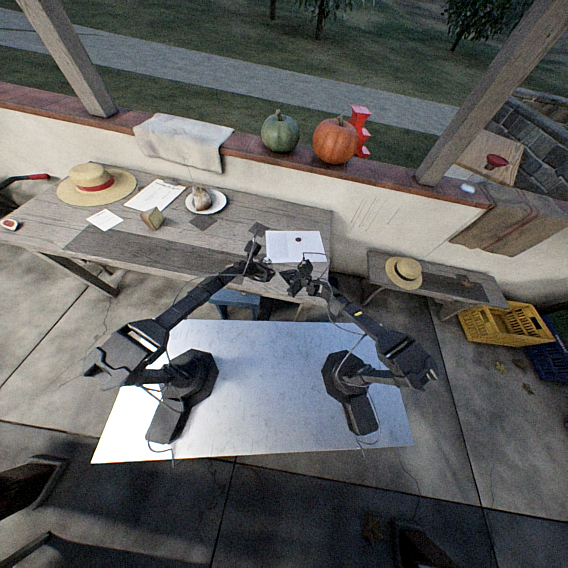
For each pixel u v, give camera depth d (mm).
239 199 1217
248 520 989
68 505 944
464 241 1316
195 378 656
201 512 984
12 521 899
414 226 1308
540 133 2341
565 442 1360
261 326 862
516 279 1594
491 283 1499
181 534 939
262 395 722
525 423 1395
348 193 1180
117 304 1494
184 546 921
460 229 1270
